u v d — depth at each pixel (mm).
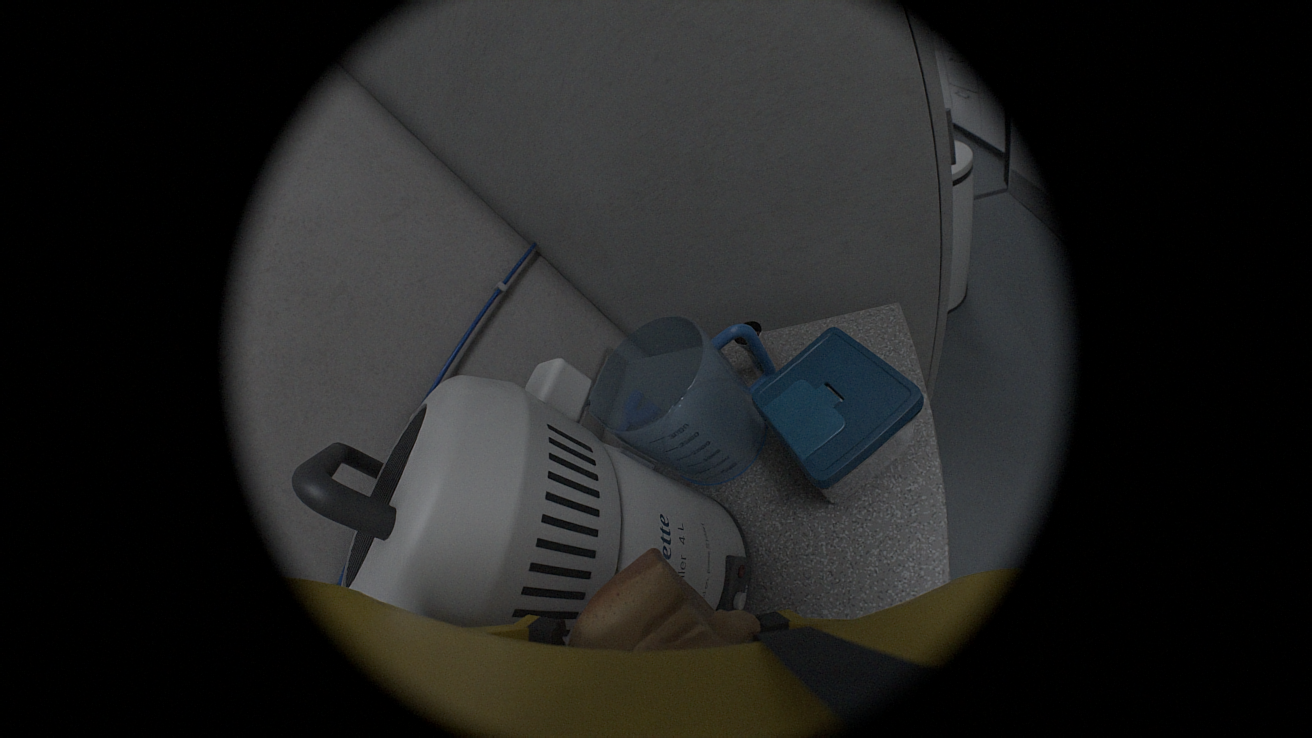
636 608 79
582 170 379
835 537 245
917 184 257
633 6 195
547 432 153
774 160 304
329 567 199
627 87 272
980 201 1052
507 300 477
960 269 815
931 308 387
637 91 275
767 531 293
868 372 216
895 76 180
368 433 280
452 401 133
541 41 234
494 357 443
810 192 322
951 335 921
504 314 469
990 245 930
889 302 412
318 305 249
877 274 381
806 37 184
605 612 79
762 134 283
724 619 74
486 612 83
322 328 252
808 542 259
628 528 162
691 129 301
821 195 320
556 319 553
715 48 218
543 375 230
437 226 389
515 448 127
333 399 253
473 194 443
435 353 370
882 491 241
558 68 262
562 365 233
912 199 274
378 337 309
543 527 114
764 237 398
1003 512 519
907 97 190
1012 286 790
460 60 253
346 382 269
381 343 311
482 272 446
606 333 652
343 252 276
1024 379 638
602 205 423
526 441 134
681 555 189
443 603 77
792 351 417
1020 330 709
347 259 281
